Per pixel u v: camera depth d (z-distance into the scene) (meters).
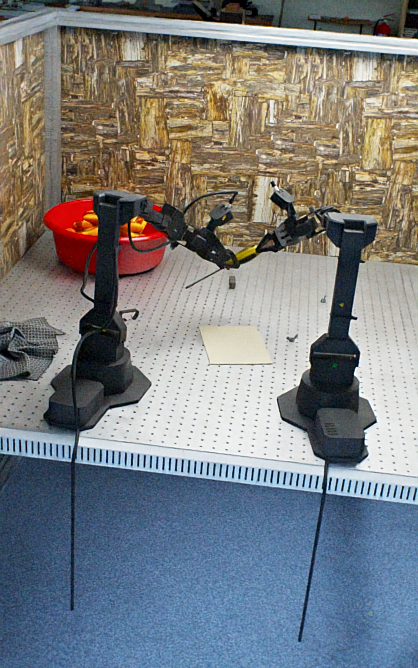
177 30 2.507
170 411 1.854
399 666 2.265
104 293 1.830
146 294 2.417
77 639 2.274
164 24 2.504
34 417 1.795
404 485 1.672
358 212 2.724
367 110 2.584
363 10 9.116
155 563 2.561
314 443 1.761
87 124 2.700
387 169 2.654
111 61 2.607
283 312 2.368
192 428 1.798
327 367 1.831
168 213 2.004
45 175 2.748
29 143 2.544
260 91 2.595
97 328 1.859
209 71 2.587
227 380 1.996
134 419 1.815
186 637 2.306
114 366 1.855
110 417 1.815
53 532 2.657
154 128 2.681
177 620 2.360
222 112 2.636
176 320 2.274
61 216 2.657
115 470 2.974
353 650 2.304
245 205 2.756
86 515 2.742
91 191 2.795
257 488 2.936
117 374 1.865
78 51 2.605
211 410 1.869
